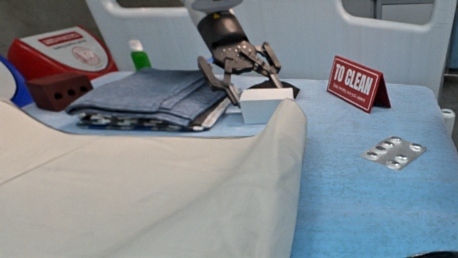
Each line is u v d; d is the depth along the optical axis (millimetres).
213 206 265
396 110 676
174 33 807
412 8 1286
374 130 585
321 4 779
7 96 1082
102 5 767
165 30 802
